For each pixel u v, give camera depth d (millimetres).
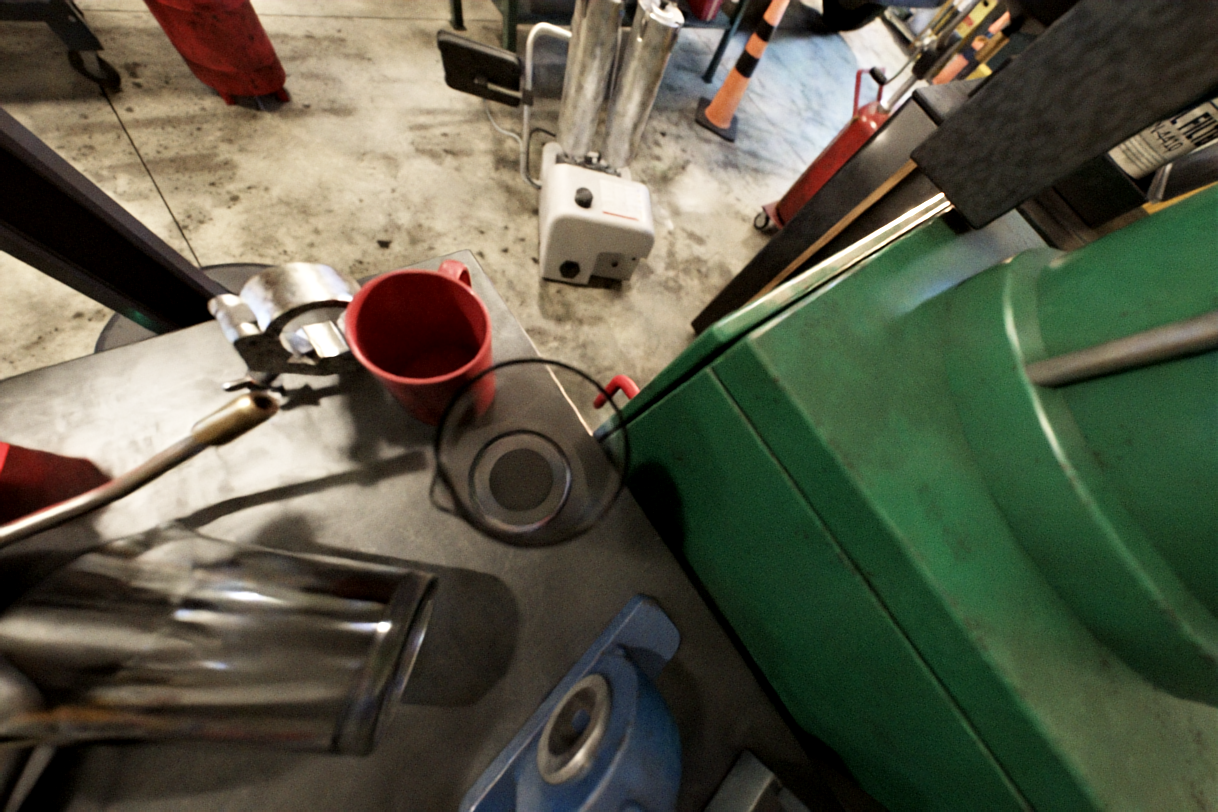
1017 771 157
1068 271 184
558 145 1449
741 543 252
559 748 193
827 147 1603
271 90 1261
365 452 247
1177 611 139
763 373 161
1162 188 711
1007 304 186
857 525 161
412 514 244
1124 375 146
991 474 175
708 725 258
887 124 742
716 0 1954
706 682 268
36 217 480
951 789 200
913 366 191
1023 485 164
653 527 296
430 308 236
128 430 212
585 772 159
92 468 202
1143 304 147
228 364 239
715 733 258
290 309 178
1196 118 636
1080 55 190
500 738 219
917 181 747
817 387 161
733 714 266
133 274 602
